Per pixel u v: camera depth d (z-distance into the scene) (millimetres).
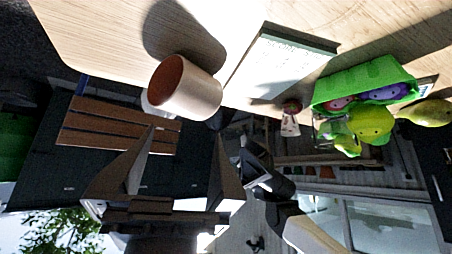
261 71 245
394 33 183
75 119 587
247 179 388
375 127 225
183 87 196
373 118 224
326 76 267
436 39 189
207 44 207
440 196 1049
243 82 277
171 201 126
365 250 3530
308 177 2227
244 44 205
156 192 2159
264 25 178
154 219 114
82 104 601
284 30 183
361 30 180
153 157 2238
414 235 4526
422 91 282
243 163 372
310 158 1752
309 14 164
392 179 1604
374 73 214
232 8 160
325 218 5640
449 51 206
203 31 188
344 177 1909
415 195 1457
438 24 171
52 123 1735
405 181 1529
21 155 1837
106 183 122
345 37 190
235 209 156
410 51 208
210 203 173
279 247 2323
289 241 360
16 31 1109
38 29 1088
